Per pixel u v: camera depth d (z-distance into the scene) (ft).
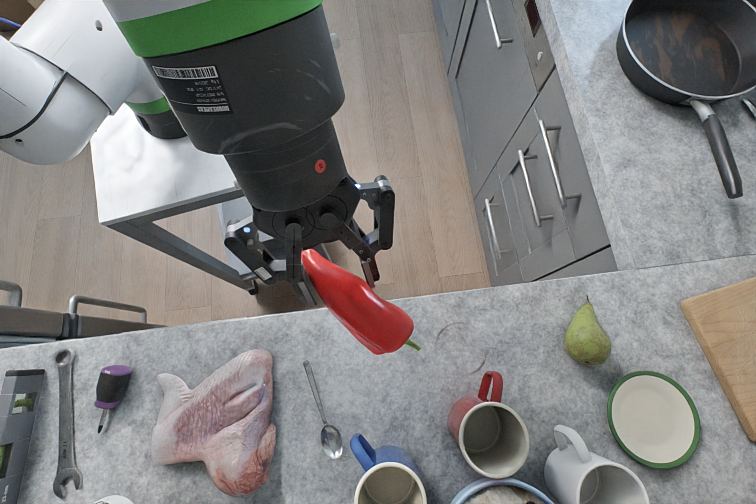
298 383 1.709
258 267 0.949
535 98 2.783
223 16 0.490
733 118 2.082
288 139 0.628
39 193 5.218
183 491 1.592
